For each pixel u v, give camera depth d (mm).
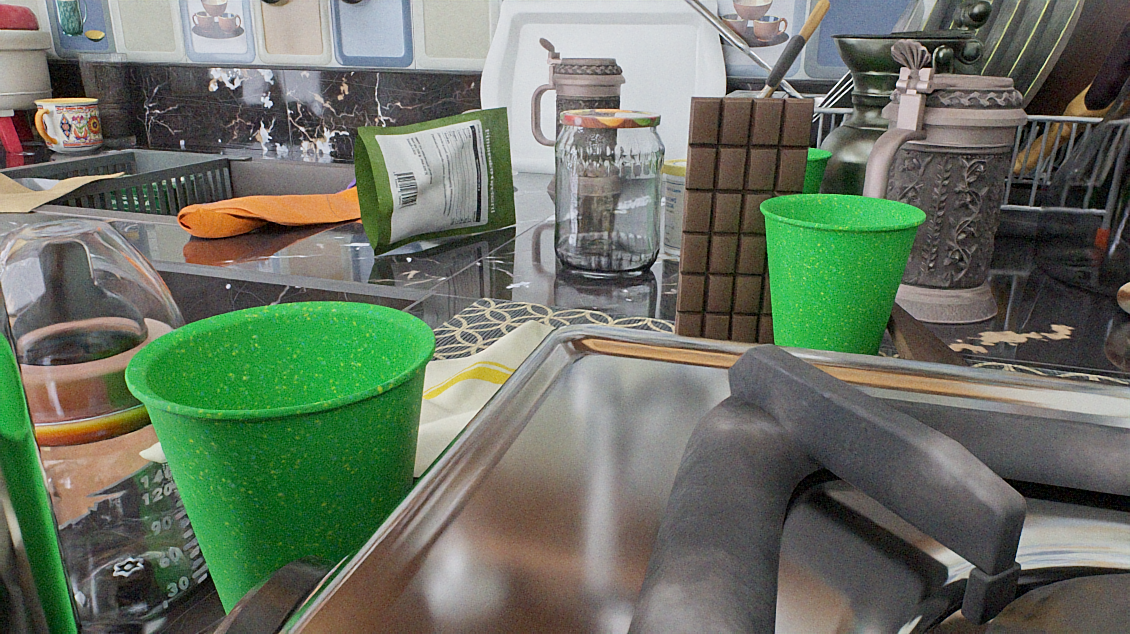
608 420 196
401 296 627
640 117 623
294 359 266
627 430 191
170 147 1400
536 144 1200
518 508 158
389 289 630
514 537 149
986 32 797
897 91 567
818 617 129
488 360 438
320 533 213
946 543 140
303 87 1327
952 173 546
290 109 1347
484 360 437
